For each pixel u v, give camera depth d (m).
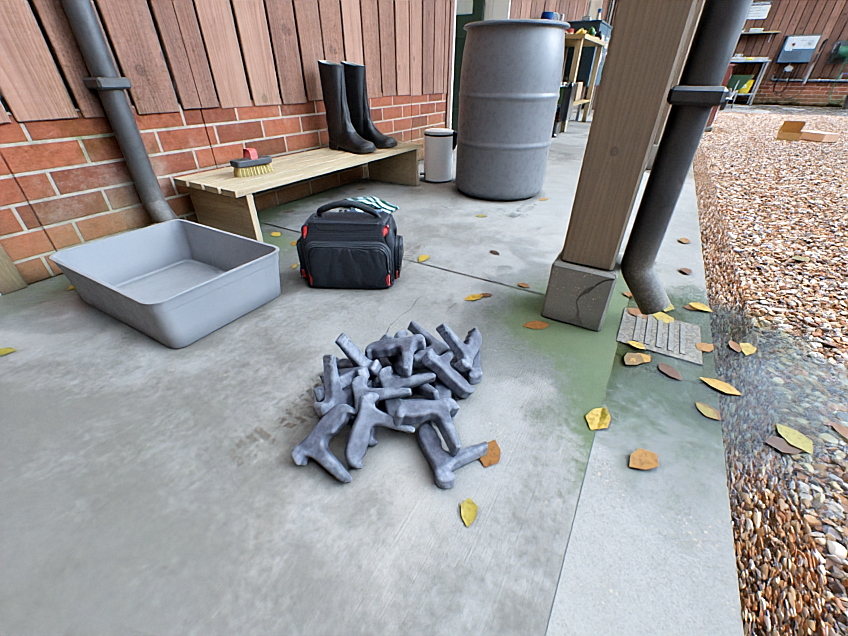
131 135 1.172
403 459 0.627
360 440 0.604
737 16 0.609
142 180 1.237
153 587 0.469
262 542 0.515
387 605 0.455
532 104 1.656
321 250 1.049
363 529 0.531
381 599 0.460
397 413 0.611
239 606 0.453
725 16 0.612
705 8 0.632
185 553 0.502
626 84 0.696
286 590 0.467
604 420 0.698
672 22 0.627
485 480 0.596
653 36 0.647
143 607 0.451
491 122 1.707
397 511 0.553
